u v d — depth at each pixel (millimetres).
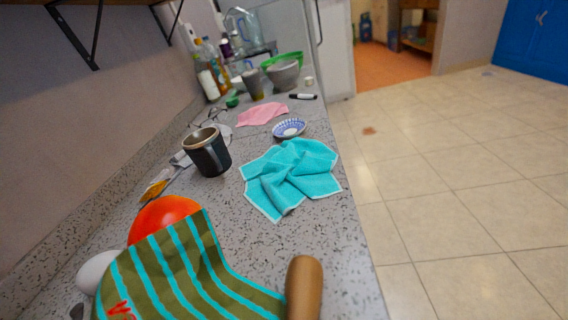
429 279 955
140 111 713
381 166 1607
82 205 481
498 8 2198
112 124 606
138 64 743
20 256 385
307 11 1558
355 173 1619
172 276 273
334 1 2142
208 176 543
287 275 257
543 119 1565
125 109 658
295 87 962
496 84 2113
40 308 360
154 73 812
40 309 358
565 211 1035
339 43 2364
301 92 897
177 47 995
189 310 259
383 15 3992
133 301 243
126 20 728
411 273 992
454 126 1762
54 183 453
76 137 510
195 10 1246
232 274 318
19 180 402
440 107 2042
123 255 262
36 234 411
